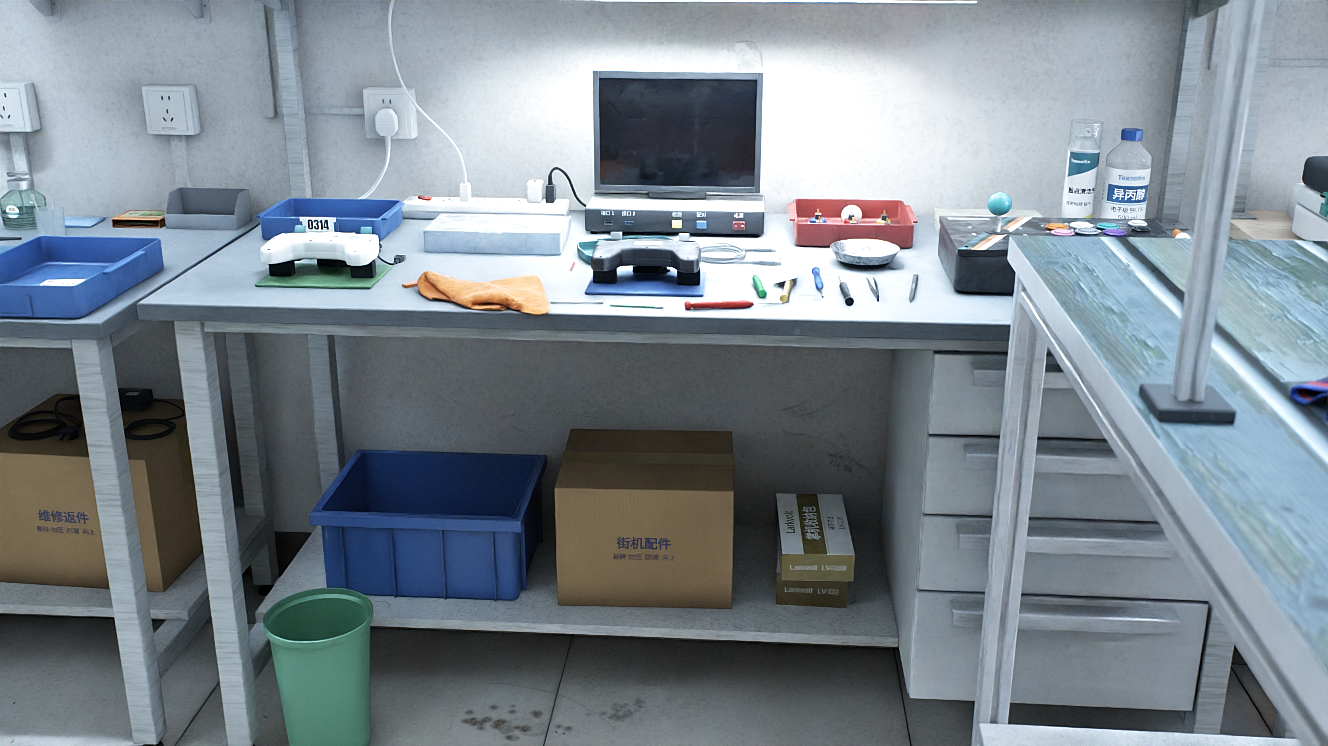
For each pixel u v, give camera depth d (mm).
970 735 2185
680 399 2505
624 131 2214
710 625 2171
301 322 1812
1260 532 871
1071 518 1875
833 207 2287
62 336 1843
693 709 2252
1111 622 1887
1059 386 1774
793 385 2479
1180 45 2201
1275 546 852
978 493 1871
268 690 2305
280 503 2642
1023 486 1703
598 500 2162
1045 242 1610
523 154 2368
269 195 2428
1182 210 2317
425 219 2304
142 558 2045
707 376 2485
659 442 2339
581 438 2355
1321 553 844
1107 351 1220
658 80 2181
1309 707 735
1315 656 729
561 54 2304
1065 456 1810
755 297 1855
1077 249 1578
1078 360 1276
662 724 2211
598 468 2231
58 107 2402
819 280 1897
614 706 2260
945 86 2275
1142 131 2169
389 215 2161
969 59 2257
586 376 2503
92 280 1874
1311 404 1093
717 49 2281
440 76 2332
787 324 1763
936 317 1767
